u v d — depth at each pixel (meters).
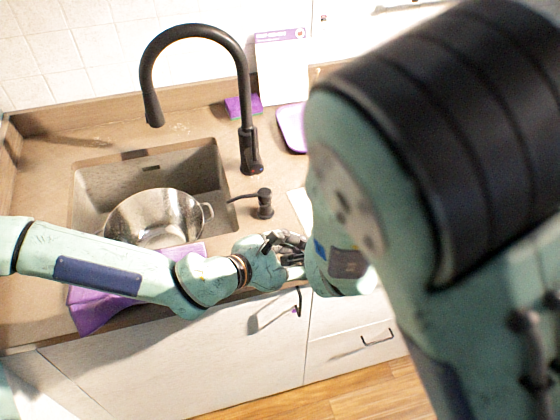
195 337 1.014
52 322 0.821
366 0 1.183
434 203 0.134
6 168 1.040
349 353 1.403
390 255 0.166
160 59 1.148
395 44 0.156
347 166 0.154
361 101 0.142
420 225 0.140
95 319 0.816
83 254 0.569
